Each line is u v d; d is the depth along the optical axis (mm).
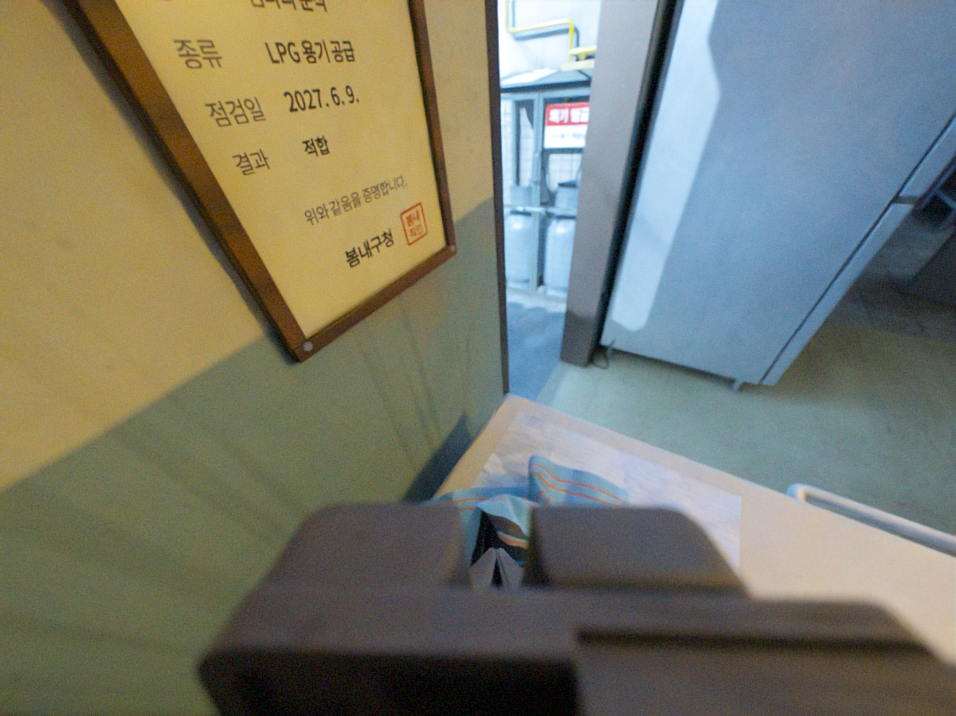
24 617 183
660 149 1135
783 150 987
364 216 286
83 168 154
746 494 390
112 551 208
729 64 940
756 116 974
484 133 405
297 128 220
